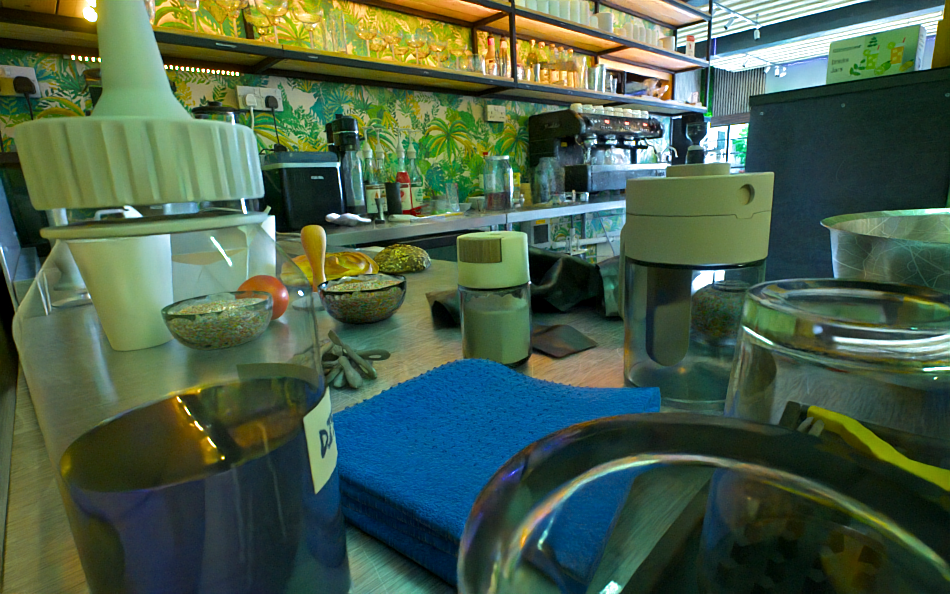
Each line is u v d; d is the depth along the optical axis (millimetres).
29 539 222
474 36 2659
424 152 2582
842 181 1321
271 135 2046
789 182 1413
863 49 1342
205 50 1692
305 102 2124
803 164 1379
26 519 236
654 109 3897
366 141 2215
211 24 1845
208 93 1869
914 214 390
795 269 1446
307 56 1787
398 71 2050
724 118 10653
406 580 188
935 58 1172
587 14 2867
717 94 10689
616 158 3423
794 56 8965
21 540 222
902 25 7253
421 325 527
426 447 242
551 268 574
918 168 1204
